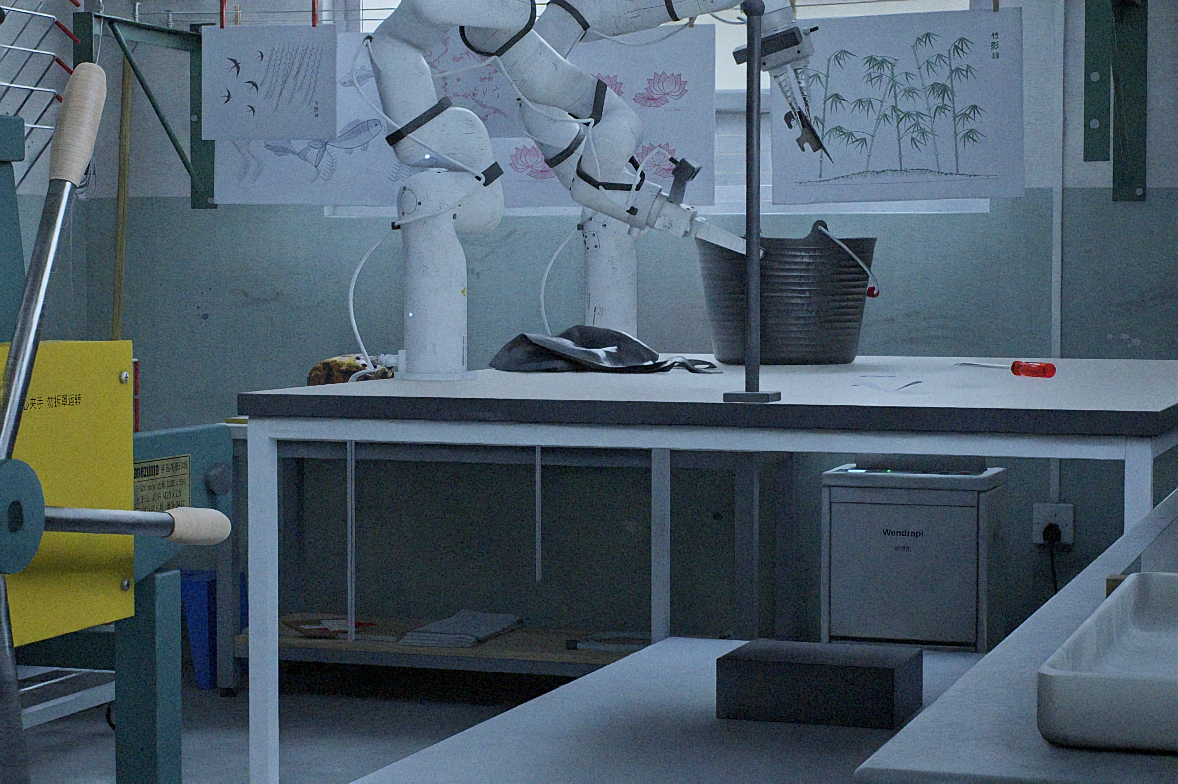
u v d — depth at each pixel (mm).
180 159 5942
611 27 4407
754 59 3014
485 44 3752
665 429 3051
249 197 5698
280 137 5493
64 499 2123
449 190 3628
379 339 5794
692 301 5542
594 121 3791
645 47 5372
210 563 5964
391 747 4927
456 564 5756
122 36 5527
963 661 4606
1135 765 539
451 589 5763
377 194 5594
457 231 3675
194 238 5939
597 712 4063
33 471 1917
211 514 2236
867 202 5458
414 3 3648
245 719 5235
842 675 3934
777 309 4249
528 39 3755
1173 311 5200
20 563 1901
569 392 3269
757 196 3024
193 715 5282
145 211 5979
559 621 5679
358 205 5611
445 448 5317
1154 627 730
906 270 5381
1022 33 5108
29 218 5788
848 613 4924
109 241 6014
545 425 3105
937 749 557
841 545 4923
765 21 4337
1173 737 548
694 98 5343
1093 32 4673
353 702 5445
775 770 3589
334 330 5830
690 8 4317
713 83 5327
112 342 2196
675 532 5579
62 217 1986
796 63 4357
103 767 4723
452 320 3638
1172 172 5188
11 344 1947
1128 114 5206
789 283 4238
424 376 3618
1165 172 5193
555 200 5457
